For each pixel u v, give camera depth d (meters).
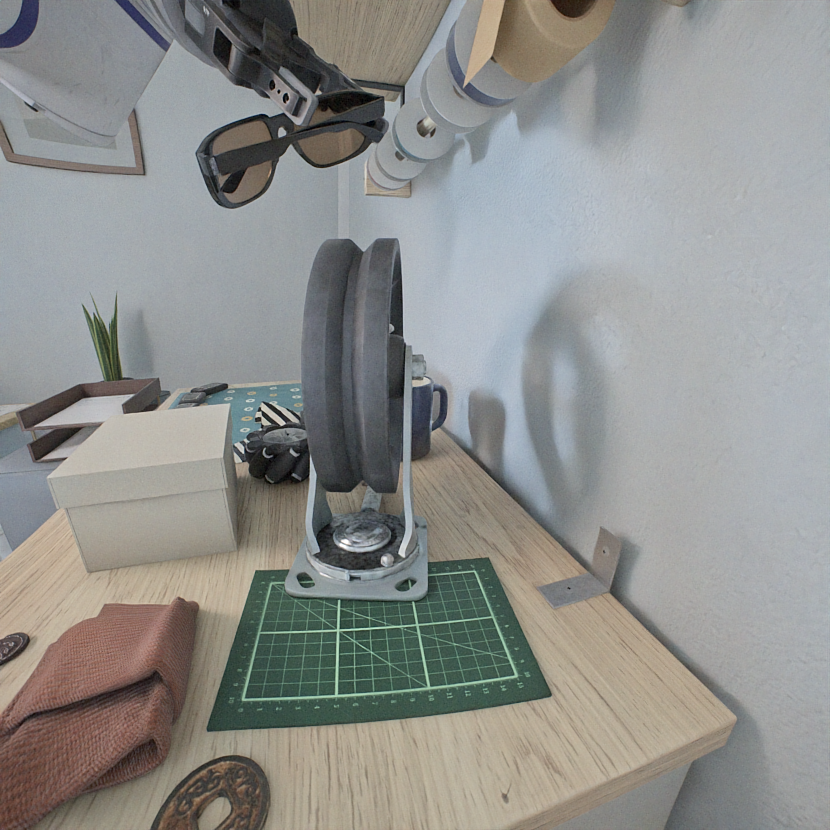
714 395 0.217
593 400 0.323
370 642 0.244
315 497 0.312
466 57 0.274
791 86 0.164
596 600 0.283
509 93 0.292
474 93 0.295
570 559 0.330
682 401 0.240
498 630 0.255
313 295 0.246
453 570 0.314
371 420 0.253
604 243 0.289
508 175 0.404
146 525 0.294
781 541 0.183
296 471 0.441
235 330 1.490
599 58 0.262
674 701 0.201
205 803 0.152
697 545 0.233
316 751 0.177
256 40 0.259
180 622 0.212
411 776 0.168
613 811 0.206
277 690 0.205
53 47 0.293
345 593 0.278
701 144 0.202
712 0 0.192
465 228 0.521
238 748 0.176
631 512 0.290
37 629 0.233
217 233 1.359
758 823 0.204
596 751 0.178
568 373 0.352
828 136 0.154
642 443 0.276
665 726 0.188
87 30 0.303
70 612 0.247
